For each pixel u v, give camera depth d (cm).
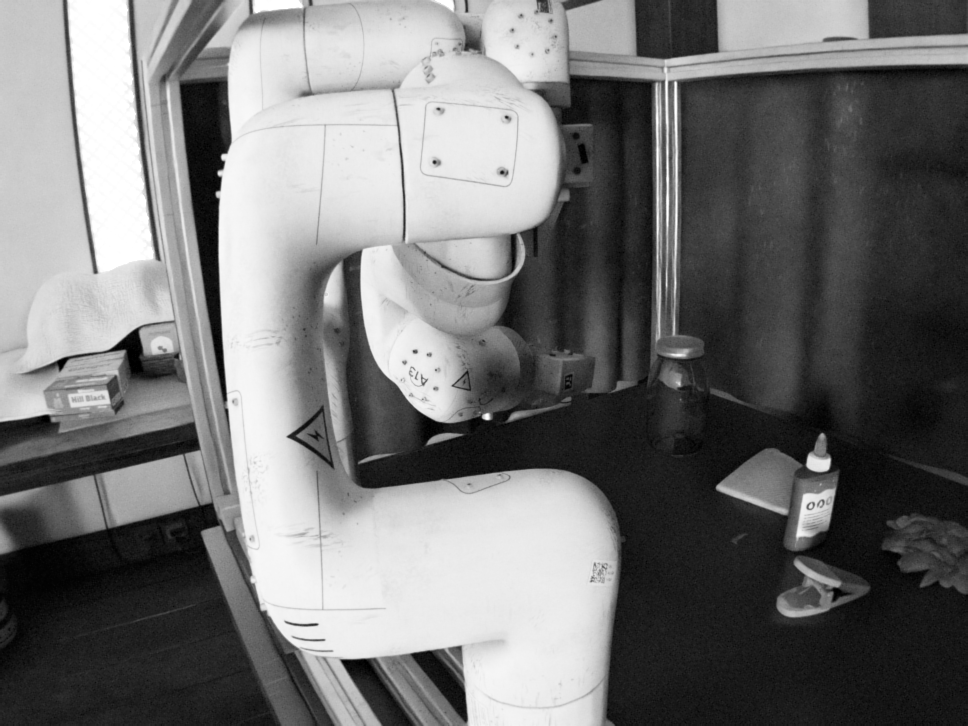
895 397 93.3
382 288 49.8
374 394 104.8
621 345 133.0
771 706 52.5
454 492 29.9
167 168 75.0
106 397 127.7
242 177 28.5
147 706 138.1
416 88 31.5
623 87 116.9
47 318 147.3
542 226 61.1
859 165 92.0
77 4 157.2
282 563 26.6
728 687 55.5
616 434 110.7
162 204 75.7
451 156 30.1
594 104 113.8
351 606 26.7
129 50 168.6
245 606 71.1
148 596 180.3
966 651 53.9
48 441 117.4
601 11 236.2
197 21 48.2
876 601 63.8
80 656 153.0
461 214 31.7
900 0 152.9
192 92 79.4
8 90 148.6
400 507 29.0
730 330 121.7
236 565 78.9
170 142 75.1
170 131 74.7
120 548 193.5
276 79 51.7
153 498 197.4
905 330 90.0
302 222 29.1
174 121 73.9
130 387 146.0
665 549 77.9
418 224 31.8
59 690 139.9
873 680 53.2
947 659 53.5
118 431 121.5
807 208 102.7
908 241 86.9
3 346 164.2
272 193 28.3
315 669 57.1
